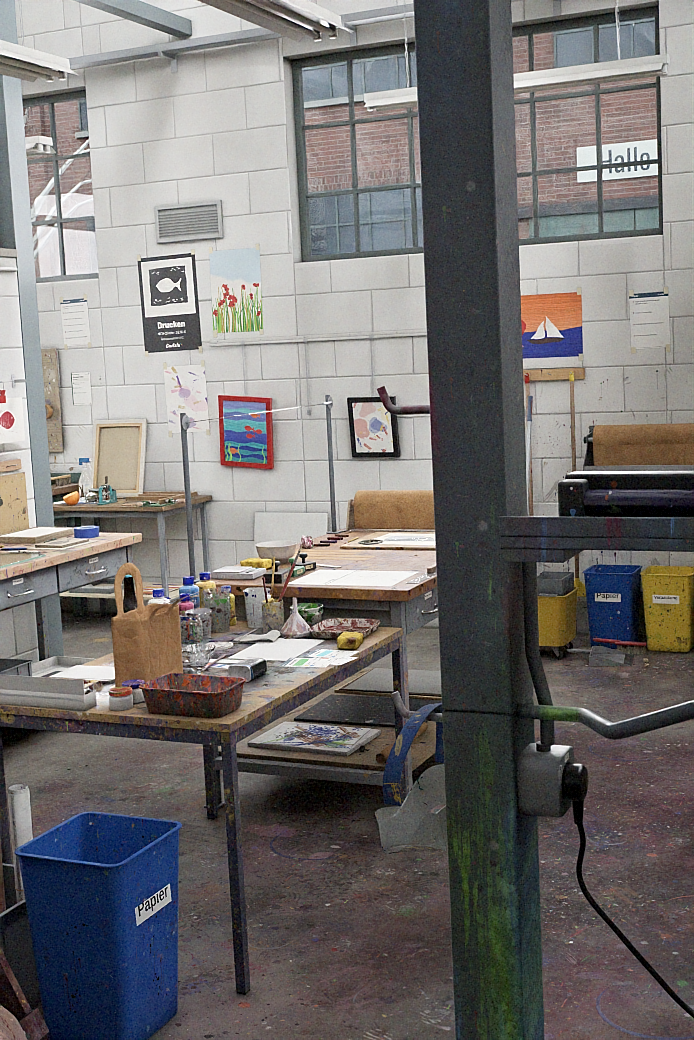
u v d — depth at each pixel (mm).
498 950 1465
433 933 3922
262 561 5163
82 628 8608
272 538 8401
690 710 1235
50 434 8999
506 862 1447
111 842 3579
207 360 8477
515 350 1423
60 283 8852
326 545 5725
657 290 7288
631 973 3618
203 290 8425
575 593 7276
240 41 8004
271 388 8319
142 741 6019
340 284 8040
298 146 8159
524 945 1467
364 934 3937
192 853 4641
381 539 5760
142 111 8436
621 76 6527
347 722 5375
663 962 3672
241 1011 3514
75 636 8370
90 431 8907
